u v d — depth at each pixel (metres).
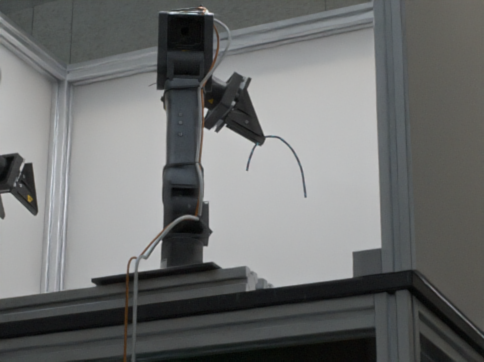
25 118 3.185
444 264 1.865
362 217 2.909
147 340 1.886
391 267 1.753
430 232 1.823
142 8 4.174
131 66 3.240
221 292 1.855
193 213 2.002
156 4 4.153
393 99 1.842
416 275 1.754
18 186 2.652
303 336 1.788
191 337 1.848
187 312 1.852
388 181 1.794
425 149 1.860
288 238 2.964
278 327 1.801
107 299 1.933
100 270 3.134
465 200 2.026
